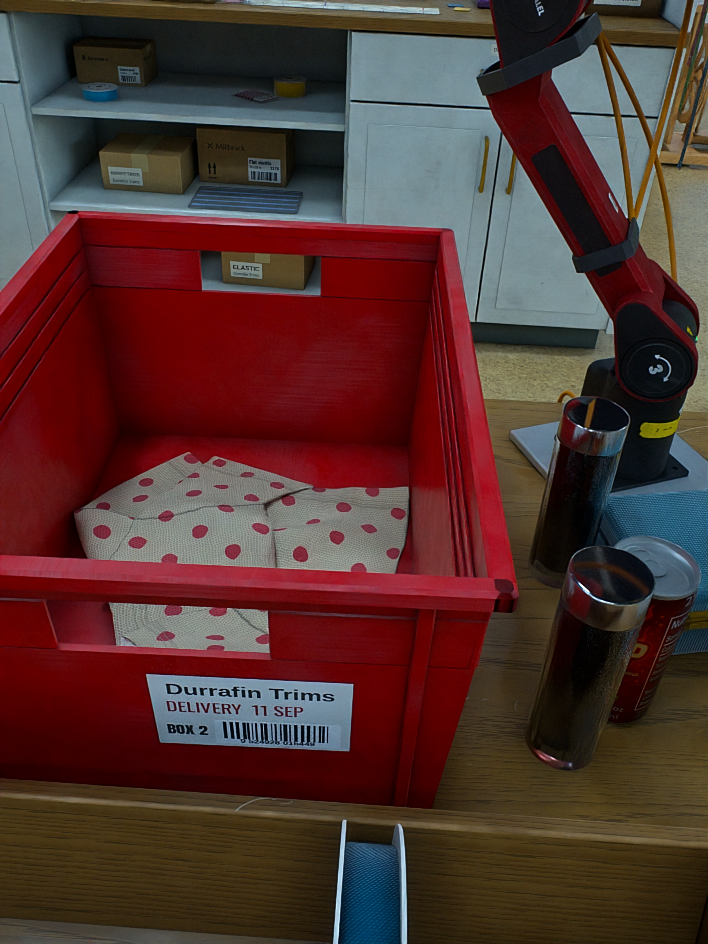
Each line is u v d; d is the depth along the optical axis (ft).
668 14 6.941
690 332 2.183
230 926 1.380
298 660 1.282
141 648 1.289
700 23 6.768
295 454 2.507
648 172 2.198
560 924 1.349
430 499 1.895
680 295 2.288
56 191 7.945
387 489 2.341
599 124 7.015
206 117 7.230
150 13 6.676
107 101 7.488
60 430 2.075
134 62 7.860
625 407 2.308
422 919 1.357
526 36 1.832
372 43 6.737
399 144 7.193
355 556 2.141
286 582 1.140
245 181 8.378
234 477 2.377
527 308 8.051
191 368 2.433
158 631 1.853
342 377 2.436
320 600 1.151
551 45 1.827
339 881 0.970
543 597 2.096
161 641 1.814
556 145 1.998
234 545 2.062
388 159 7.275
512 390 7.806
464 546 1.398
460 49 6.729
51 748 1.466
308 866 1.327
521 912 1.343
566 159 2.009
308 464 2.469
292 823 1.298
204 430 2.550
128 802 1.301
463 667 1.279
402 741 1.400
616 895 1.322
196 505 2.159
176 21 8.239
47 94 7.597
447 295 1.914
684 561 1.654
